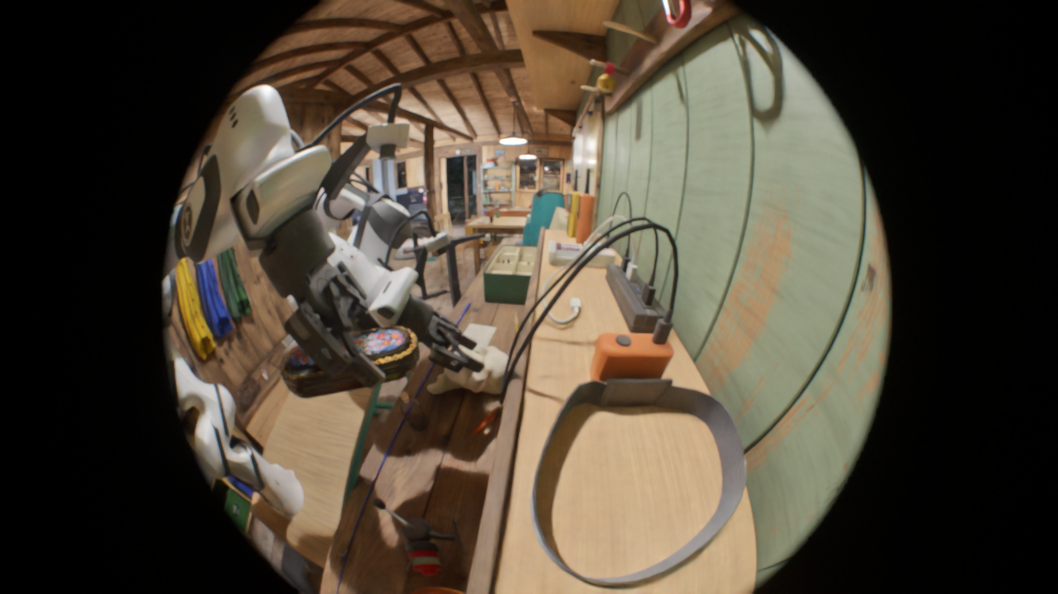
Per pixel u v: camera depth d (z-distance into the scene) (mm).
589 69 553
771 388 80
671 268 243
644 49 151
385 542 172
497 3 883
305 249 118
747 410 98
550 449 120
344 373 160
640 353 139
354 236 300
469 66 1014
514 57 968
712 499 70
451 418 427
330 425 495
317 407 535
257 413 572
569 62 518
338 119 110
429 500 271
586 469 107
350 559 108
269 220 82
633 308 214
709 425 116
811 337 52
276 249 96
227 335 526
